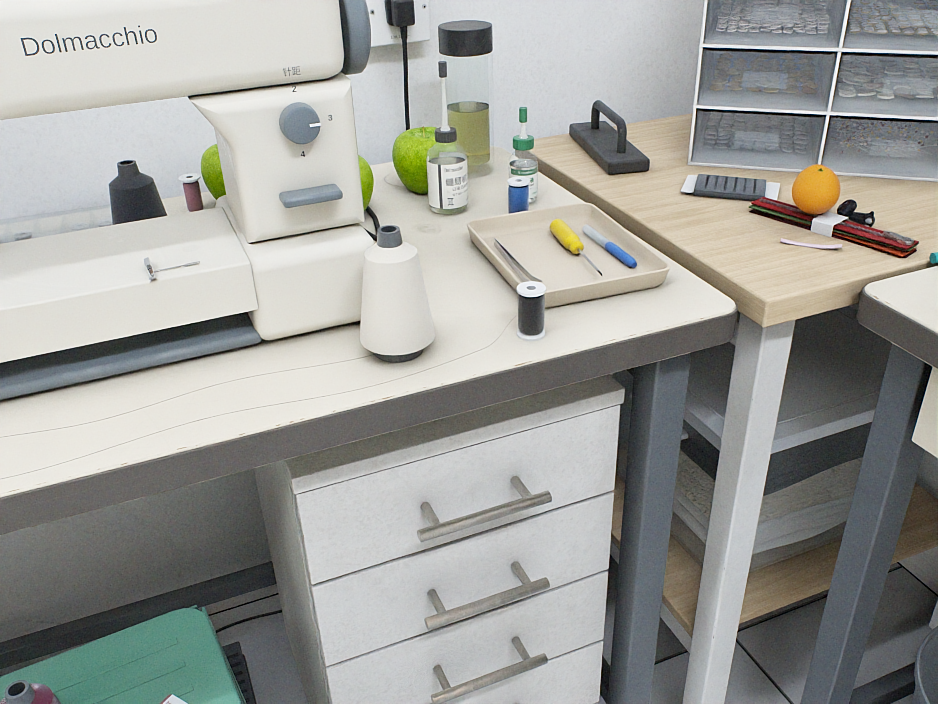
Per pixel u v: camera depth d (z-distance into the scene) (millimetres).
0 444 655
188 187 1018
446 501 856
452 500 859
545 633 1017
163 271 707
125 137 1090
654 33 1311
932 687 1131
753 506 1006
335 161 735
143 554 1394
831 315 1358
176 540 1406
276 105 695
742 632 1438
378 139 1220
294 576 983
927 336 767
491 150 1216
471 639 970
